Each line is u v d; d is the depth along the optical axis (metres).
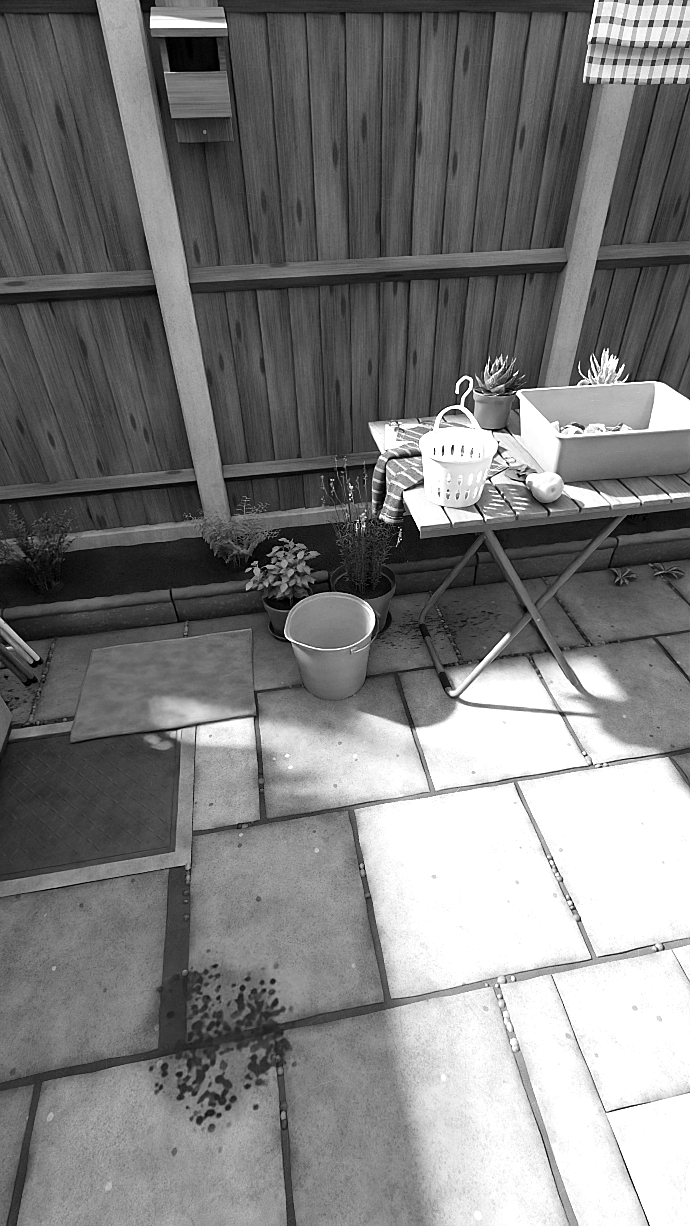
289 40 1.532
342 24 1.532
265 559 2.282
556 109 1.720
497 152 1.765
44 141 1.573
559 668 1.921
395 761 1.656
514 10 1.563
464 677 1.897
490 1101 1.083
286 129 1.645
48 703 1.847
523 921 1.322
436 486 1.292
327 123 1.653
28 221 1.675
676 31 1.391
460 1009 1.194
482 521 1.281
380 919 1.332
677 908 1.338
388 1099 1.088
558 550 2.231
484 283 1.996
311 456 2.292
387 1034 1.165
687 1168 1.007
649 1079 1.102
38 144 1.580
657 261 2.025
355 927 1.319
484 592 2.234
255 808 1.551
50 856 1.461
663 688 1.846
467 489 1.278
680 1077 1.104
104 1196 0.996
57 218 1.687
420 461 1.459
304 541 2.373
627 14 1.364
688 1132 1.045
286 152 1.677
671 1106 1.073
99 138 1.590
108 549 2.344
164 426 2.118
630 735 1.710
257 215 1.761
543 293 2.053
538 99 1.701
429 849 1.456
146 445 2.154
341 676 1.748
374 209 1.807
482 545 2.330
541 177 1.825
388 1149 1.035
